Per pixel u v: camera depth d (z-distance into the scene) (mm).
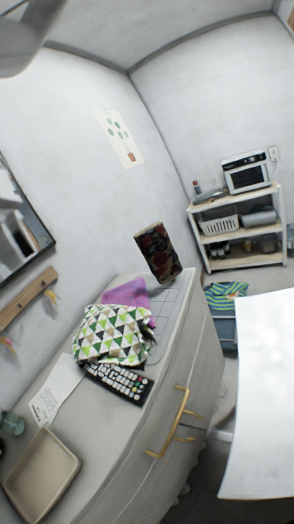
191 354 395
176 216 1351
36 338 405
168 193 1292
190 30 579
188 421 351
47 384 331
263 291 1190
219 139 1204
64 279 513
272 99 770
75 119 606
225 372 850
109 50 690
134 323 354
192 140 1312
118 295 504
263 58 554
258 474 54
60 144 542
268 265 1374
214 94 967
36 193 463
